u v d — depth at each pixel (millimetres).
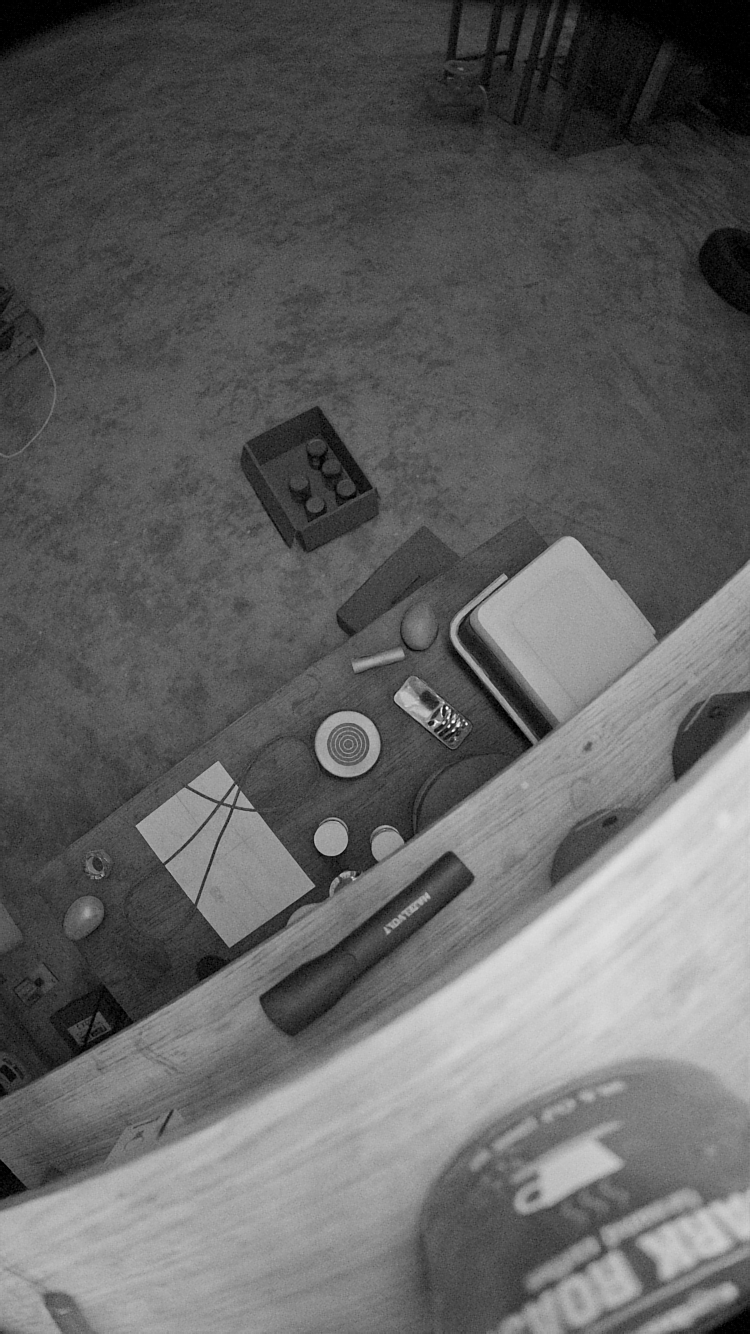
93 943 1038
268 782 1061
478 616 873
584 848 483
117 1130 515
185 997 529
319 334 2085
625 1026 217
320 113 2218
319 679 1075
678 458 2038
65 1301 196
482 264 2114
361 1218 210
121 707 1978
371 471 2036
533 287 2104
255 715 1071
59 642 1997
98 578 2014
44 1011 1891
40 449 2059
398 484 2031
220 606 2002
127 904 1045
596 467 2035
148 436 2056
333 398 2060
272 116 2219
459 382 2064
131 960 1001
